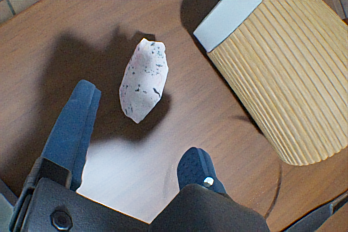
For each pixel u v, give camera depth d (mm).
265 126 175
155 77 173
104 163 195
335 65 135
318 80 137
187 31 203
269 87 151
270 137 179
